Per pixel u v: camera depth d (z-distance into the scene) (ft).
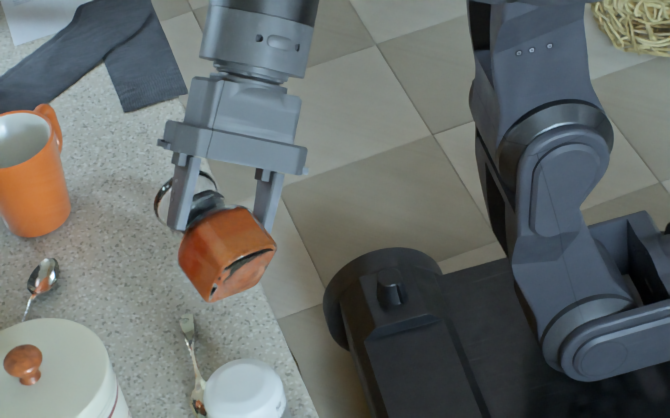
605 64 9.413
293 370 4.068
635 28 9.540
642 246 6.761
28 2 5.511
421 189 8.851
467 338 7.246
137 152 4.815
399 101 9.452
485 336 7.238
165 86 5.014
